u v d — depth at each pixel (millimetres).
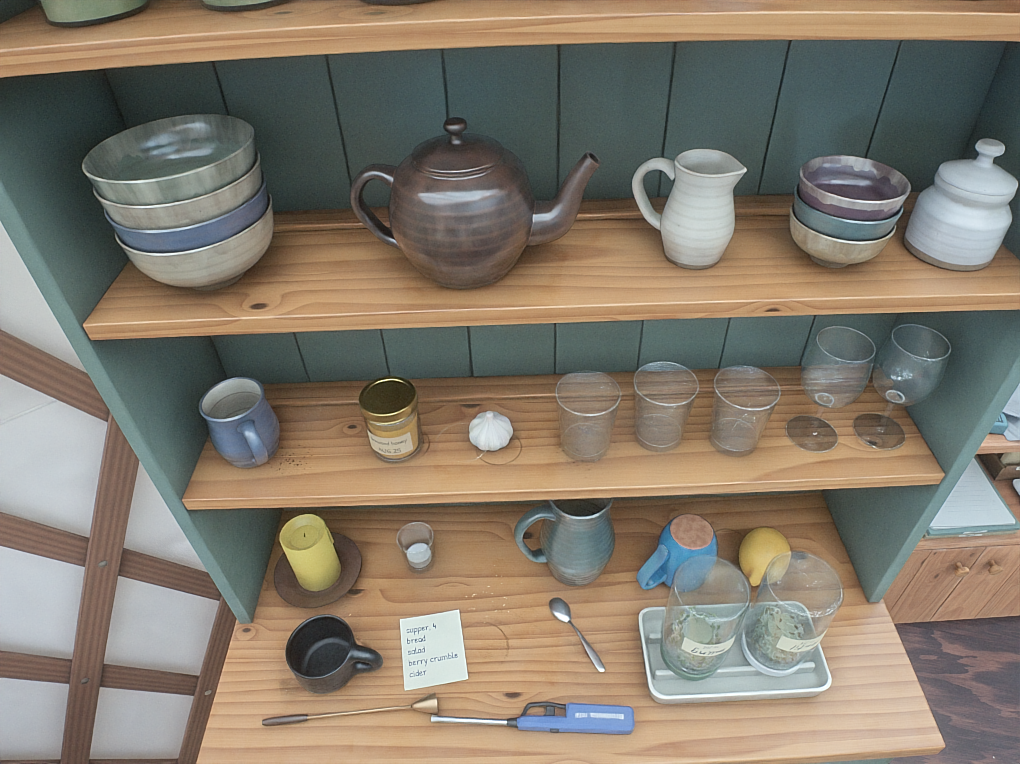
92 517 1081
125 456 1050
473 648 984
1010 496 1696
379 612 1031
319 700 933
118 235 609
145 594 1276
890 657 951
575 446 867
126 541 1183
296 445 882
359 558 1082
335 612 1032
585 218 749
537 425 897
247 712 921
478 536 1129
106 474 1047
